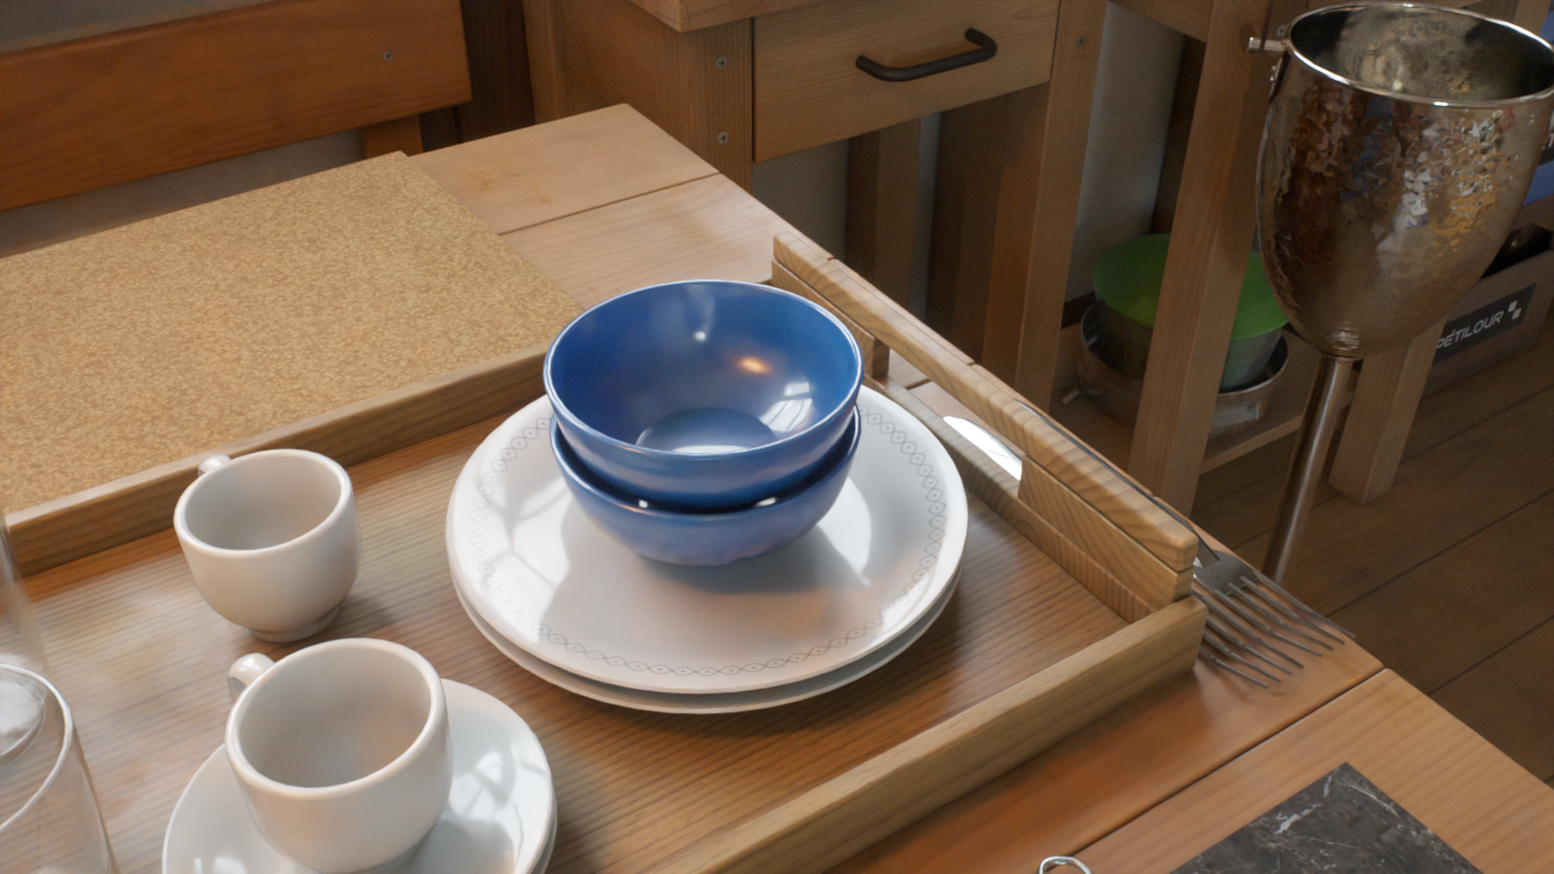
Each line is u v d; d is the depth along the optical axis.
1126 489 0.534
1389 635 1.616
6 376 0.677
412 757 0.403
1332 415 1.256
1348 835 0.478
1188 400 1.452
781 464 0.489
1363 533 1.757
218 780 0.455
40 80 1.059
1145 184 1.906
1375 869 0.467
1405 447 1.897
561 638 0.504
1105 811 0.487
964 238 1.676
